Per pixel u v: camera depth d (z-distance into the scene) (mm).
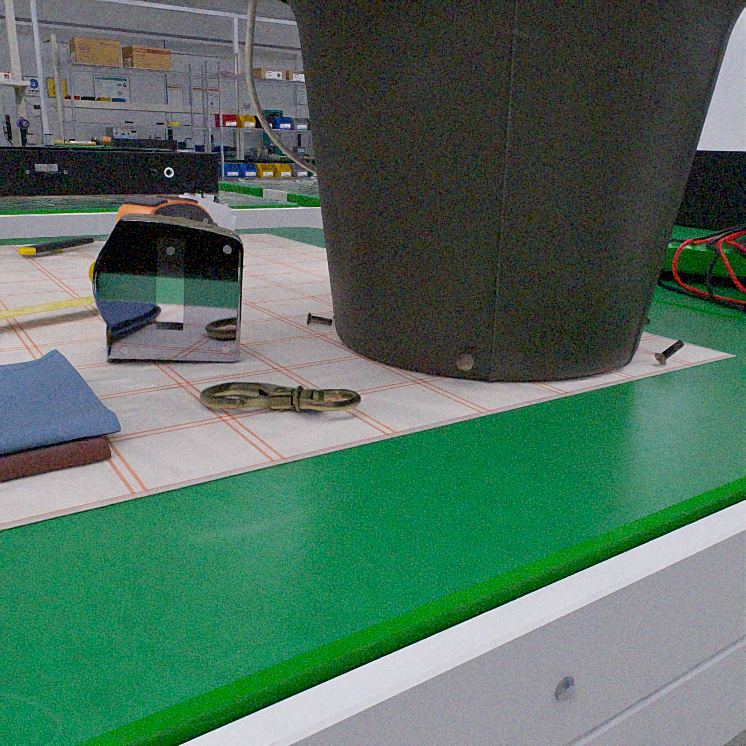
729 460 338
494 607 240
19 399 362
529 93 365
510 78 362
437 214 401
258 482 303
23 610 217
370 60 389
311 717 188
